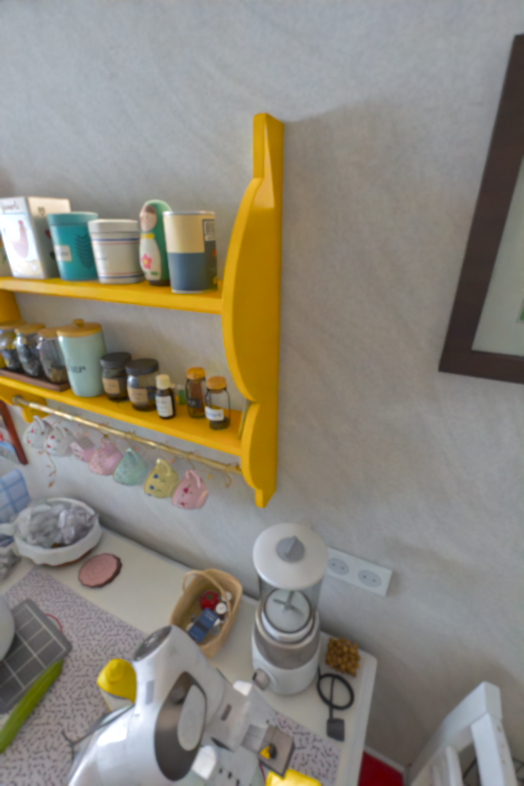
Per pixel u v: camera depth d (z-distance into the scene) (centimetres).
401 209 46.9
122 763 42.1
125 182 64.5
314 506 75.8
